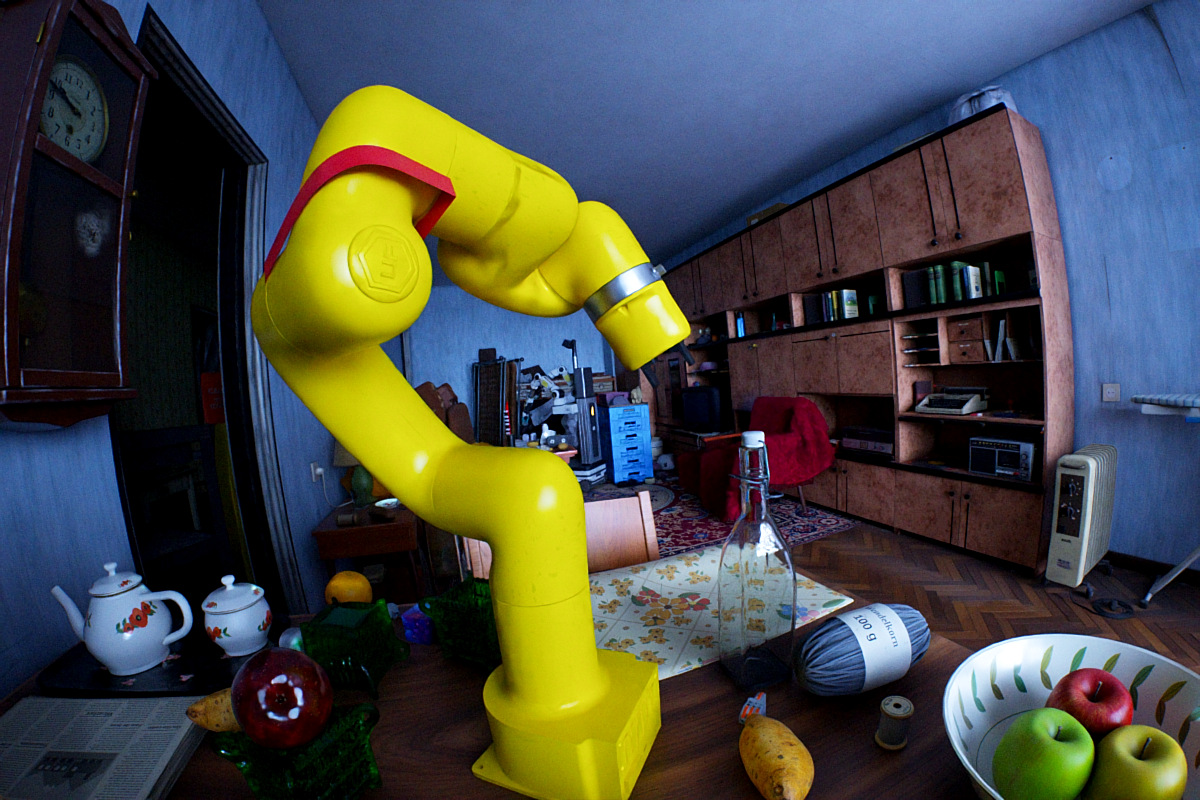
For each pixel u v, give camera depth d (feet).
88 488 1.779
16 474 1.262
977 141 5.374
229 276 4.448
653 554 2.946
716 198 12.486
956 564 6.310
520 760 0.993
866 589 6.197
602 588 2.163
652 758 1.110
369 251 0.666
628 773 0.971
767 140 8.931
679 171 10.535
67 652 1.218
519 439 15.647
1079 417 5.426
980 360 6.448
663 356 17.791
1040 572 5.297
